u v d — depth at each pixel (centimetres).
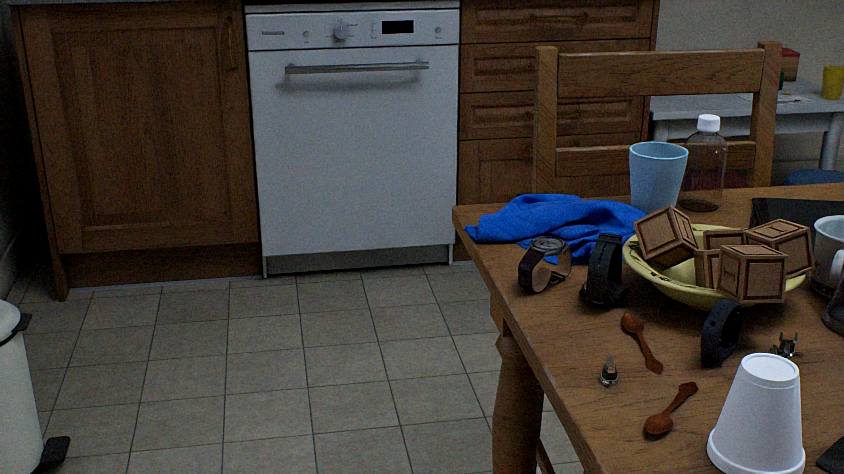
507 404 138.0
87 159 260.8
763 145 161.3
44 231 324.5
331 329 260.1
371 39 260.0
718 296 97.7
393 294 280.7
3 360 183.8
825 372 92.8
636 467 78.4
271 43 255.7
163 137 262.2
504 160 283.6
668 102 303.1
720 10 337.7
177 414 220.9
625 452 80.4
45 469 201.1
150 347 250.9
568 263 112.5
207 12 251.2
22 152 310.6
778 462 75.9
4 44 297.2
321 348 250.2
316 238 280.5
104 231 269.5
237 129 264.8
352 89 264.9
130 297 278.3
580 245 120.1
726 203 137.0
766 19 342.1
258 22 252.9
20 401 190.0
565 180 288.9
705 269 101.6
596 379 91.5
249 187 272.0
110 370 239.4
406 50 263.3
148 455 205.9
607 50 275.0
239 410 222.5
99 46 249.8
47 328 260.2
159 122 260.3
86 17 246.3
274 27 254.2
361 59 262.1
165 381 234.5
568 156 156.8
